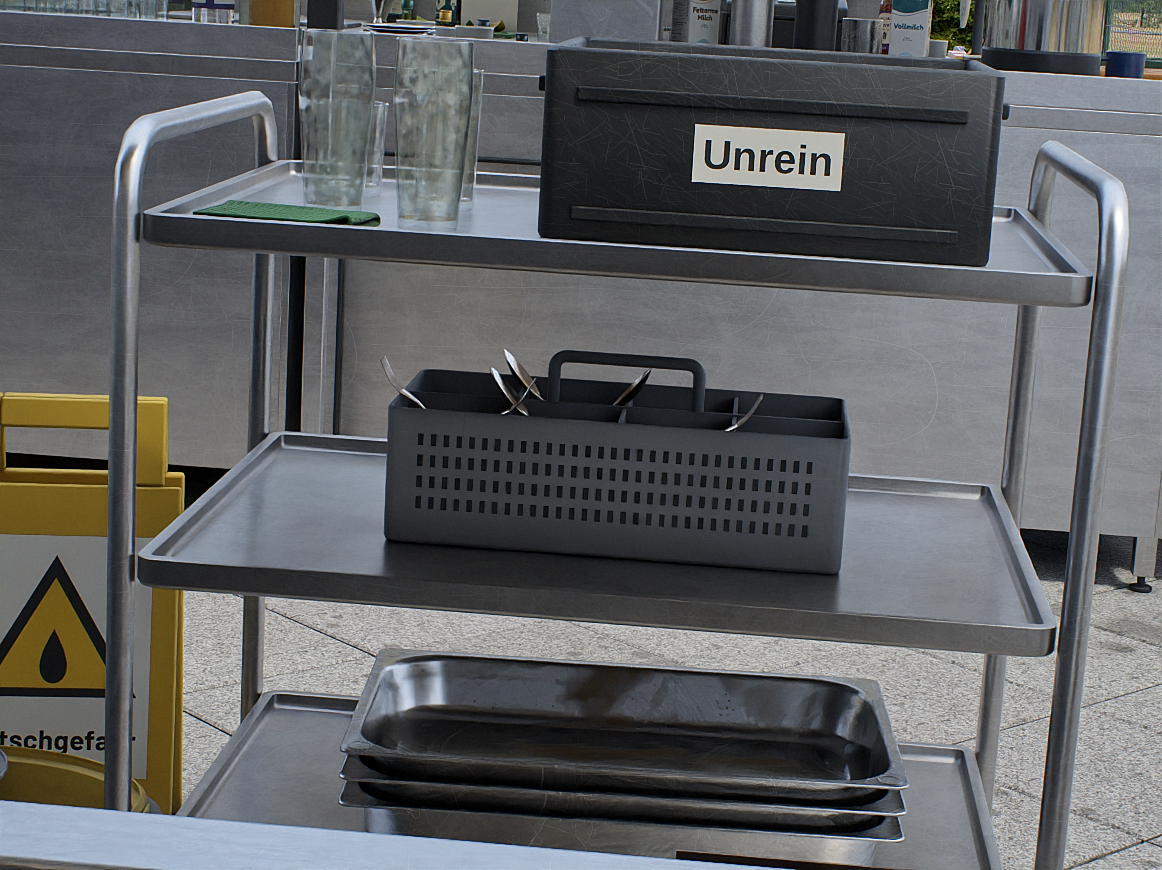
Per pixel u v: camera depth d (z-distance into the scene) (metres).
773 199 1.990
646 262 1.880
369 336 4.330
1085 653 1.921
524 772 2.114
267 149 2.428
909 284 1.864
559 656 3.710
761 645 3.837
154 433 2.653
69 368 4.395
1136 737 3.471
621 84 1.981
